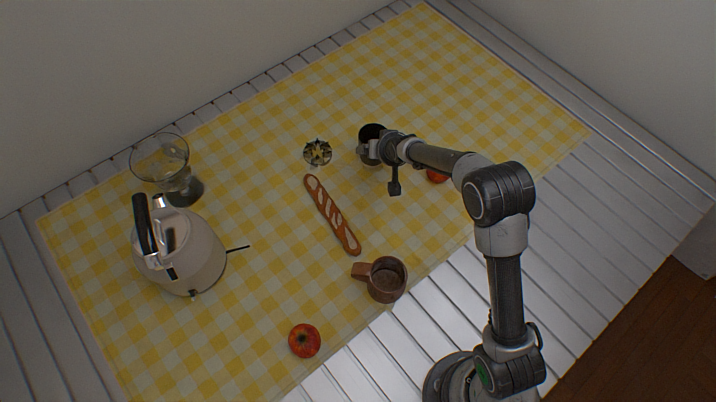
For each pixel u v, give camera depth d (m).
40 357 0.821
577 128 1.121
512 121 1.126
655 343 1.580
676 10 0.909
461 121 1.122
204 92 1.095
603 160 1.075
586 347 0.856
